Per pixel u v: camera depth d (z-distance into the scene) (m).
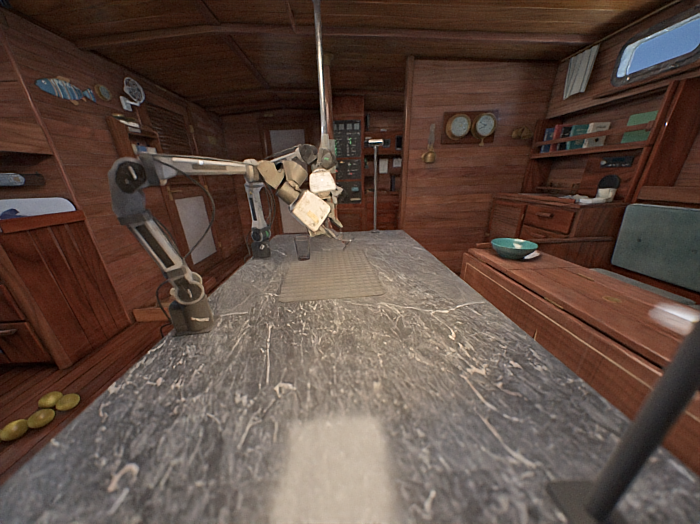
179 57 1.848
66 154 1.462
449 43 1.698
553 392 0.404
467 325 0.589
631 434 0.211
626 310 0.605
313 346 0.535
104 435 0.362
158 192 2.180
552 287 0.735
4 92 1.288
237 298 0.766
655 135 1.316
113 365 1.444
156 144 2.069
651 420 0.197
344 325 0.606
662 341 0.494
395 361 0.483
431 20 1.454
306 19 1.463
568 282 0.764
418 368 0.464
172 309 0.575
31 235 1.287
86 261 1.552
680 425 0.418
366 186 3.761
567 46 1.716
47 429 1.079
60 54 1.454
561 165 2.098
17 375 1.396
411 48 1.771
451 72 1.929
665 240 1.267
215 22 1.484
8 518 0.275
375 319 0.627
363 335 0.566
